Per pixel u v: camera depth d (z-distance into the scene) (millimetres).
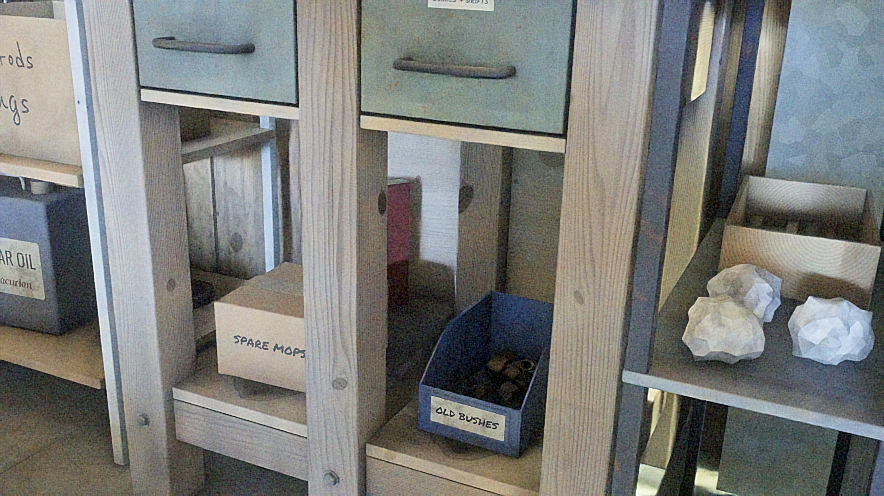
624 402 746
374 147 1045
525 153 1482
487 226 1502
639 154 868
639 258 703
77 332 1570
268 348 1275
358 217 1038
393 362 1387
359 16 964
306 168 1044
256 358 1289
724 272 823
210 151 1506
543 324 1322
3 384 1707
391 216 1534
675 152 676
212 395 1263
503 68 876
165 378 1270
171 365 1277
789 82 1158
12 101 1362
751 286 801
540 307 1317
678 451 1195
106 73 1137
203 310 1681
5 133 1389
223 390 1279
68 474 1426
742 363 755
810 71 1143
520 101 907
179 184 1228
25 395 1669
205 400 1262
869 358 773
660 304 1409
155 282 1217
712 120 1295
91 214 1315
